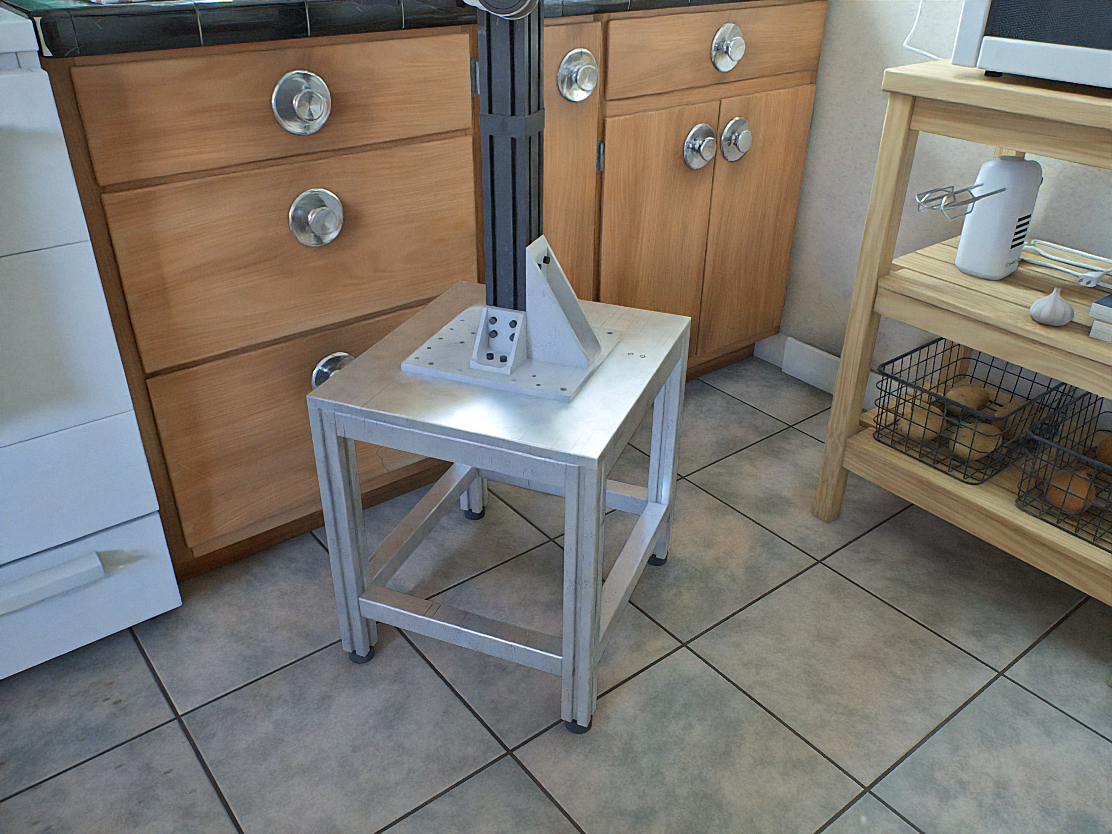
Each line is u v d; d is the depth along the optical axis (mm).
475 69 1451
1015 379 1833
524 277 1203
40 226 1092
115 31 1095
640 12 1611
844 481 1714
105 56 1126
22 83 1023
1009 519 1440
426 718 1323
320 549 1662
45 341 1148
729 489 1841
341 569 1328
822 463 1706
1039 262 1551
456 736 1295
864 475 1646
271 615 1509
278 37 1217
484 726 1314
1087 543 1386
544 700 1354
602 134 1669
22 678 1383
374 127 1374
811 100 1983
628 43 1609
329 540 1302
